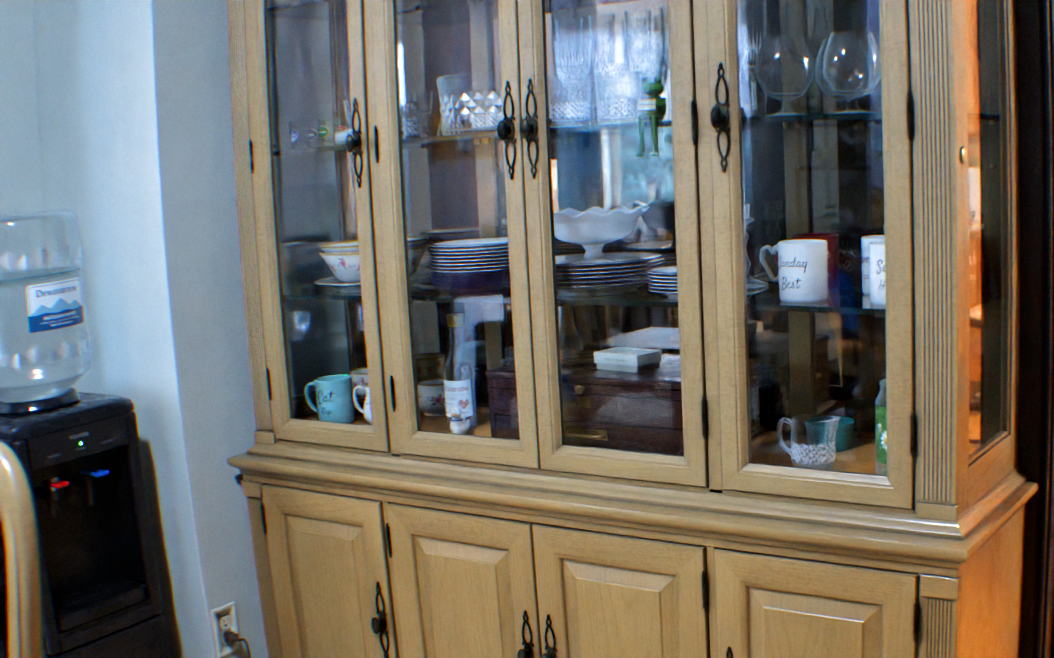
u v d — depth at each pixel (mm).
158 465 2644
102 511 2571
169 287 2511
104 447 2441
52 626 2345
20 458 2259
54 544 2462
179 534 2657
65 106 2579
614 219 2297
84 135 2560
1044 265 2170
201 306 2594
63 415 2348
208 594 2668
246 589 2769
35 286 2293
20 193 2627
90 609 2432
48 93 2604
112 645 2484
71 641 2388
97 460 2551
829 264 2228
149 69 2412
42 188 2679
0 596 2406
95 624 2447
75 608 2417
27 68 2595
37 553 1207
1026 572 2301
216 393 2653
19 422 2274
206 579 2661
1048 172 2129
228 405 2686
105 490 2576
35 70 2616
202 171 2556
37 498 2417
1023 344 2214
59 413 2349
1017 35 2095
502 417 2402
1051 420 2237
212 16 2522
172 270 2513
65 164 2615
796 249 2059
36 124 2641
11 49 2548
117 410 2464
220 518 2688
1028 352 2213
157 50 2406
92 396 2526
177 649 2759
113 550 2604
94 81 2510
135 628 2538
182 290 2543
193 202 2544
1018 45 2099
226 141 2605
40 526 2428
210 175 2577
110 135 2514
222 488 2688
